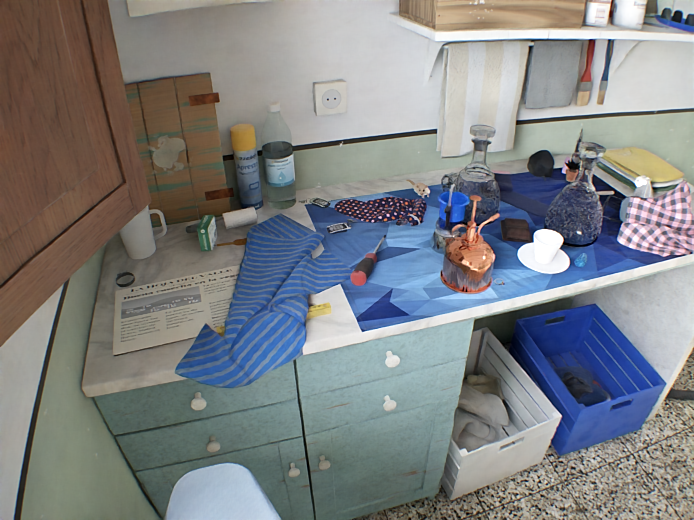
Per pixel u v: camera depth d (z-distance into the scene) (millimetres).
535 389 1601
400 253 1161
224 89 1212
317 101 1264
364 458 1266
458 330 1065
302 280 1046
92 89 532
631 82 1544
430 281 1074
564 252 1155
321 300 1029
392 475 1360
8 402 562
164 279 1094
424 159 1496
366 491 1372
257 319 953
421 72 1335
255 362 903
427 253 1160
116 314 989
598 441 1683
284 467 1176
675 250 1140
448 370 1136
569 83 1409
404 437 1261
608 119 1606
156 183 1229
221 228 1266
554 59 1355
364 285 1066
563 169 1500
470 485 1536
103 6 514
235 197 1390
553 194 1392
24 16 413
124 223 623
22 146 444
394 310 999
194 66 1159
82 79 513
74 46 491
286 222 1276
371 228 1252
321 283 1069
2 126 415
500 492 1564
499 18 1031
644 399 1593
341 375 1038
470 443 1587
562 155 1621
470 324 1065
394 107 1373
